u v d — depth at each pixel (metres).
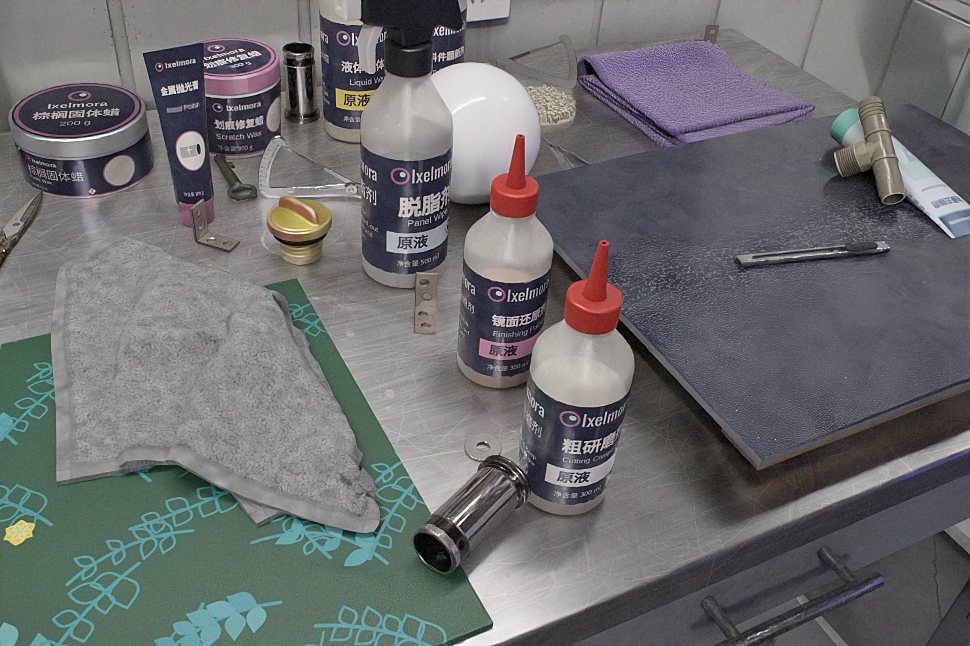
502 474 0.566
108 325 0.688
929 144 0.929
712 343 0.661
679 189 0.821
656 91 1.038
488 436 0.635
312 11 1.008
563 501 0.578
